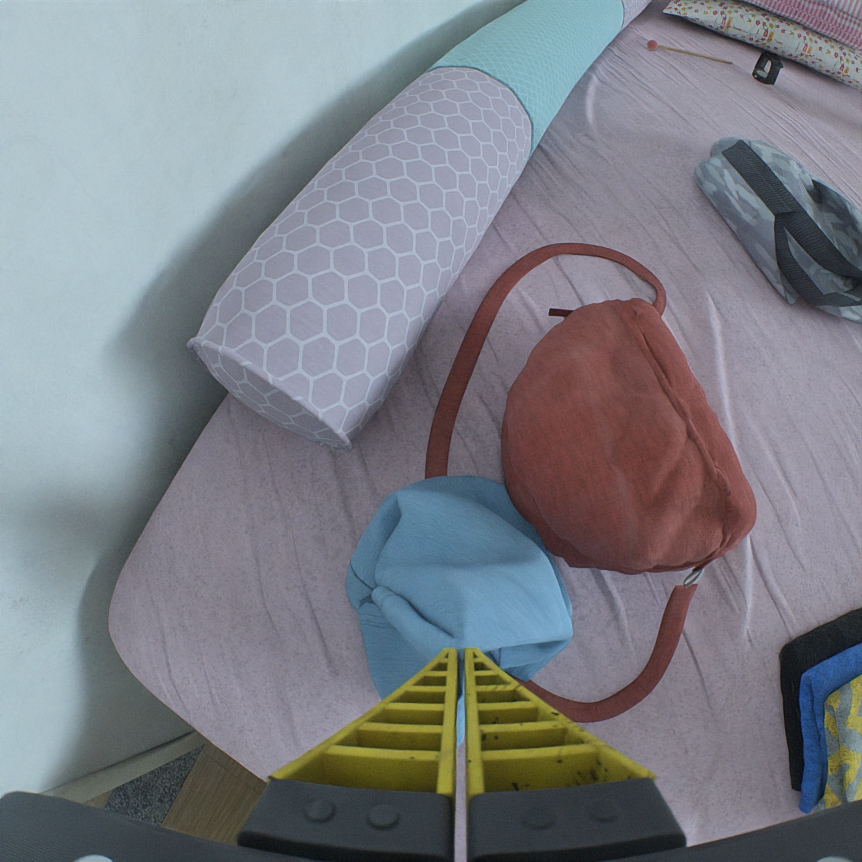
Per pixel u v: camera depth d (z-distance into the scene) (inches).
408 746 2.80
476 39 16.21
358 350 11.20
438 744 2.79
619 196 18.68
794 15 22.01
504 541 11.18
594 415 10.57
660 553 9.77
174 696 11.86
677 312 16.00
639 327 11.62
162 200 11.07
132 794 26.49
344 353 10.97
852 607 11.05
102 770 16.81
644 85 23.40
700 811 9.19
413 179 12.21
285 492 14.27
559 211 18.43
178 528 13.97
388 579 9.40
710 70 24.85
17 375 8.96
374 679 11.29
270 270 10.76
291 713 11.48
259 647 12.33
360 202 11.60
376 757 2.44
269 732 11.26
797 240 14.59
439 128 13.03
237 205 13.97
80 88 7.13
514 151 15.11
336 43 13.53
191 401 16.28
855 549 11.77
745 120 21.75
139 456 14.59
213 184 12.52
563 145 20.47
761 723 10.06
